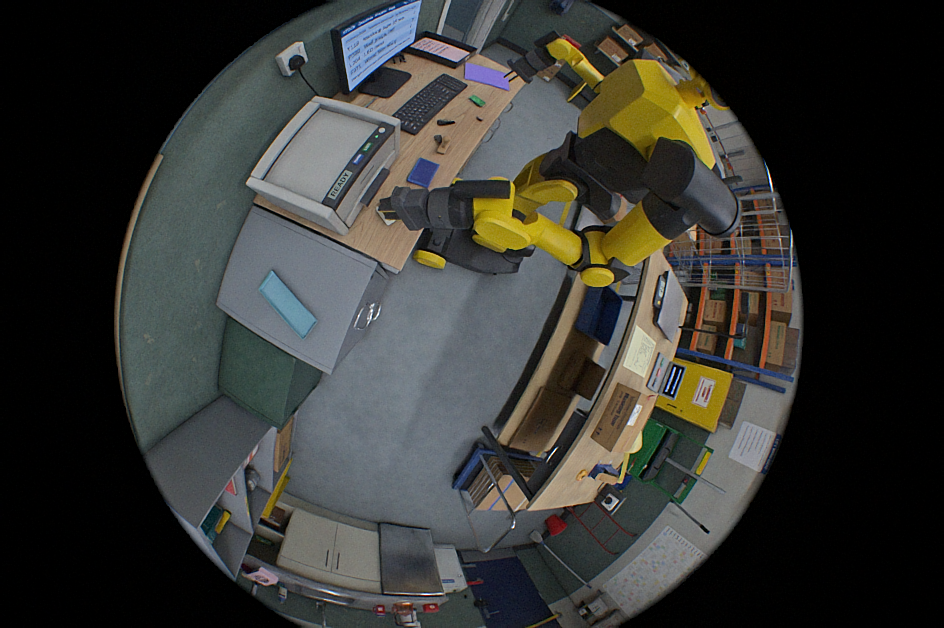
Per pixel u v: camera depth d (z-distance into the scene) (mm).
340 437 1400
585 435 847
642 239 278
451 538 1828
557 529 2092
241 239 525
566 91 1507
